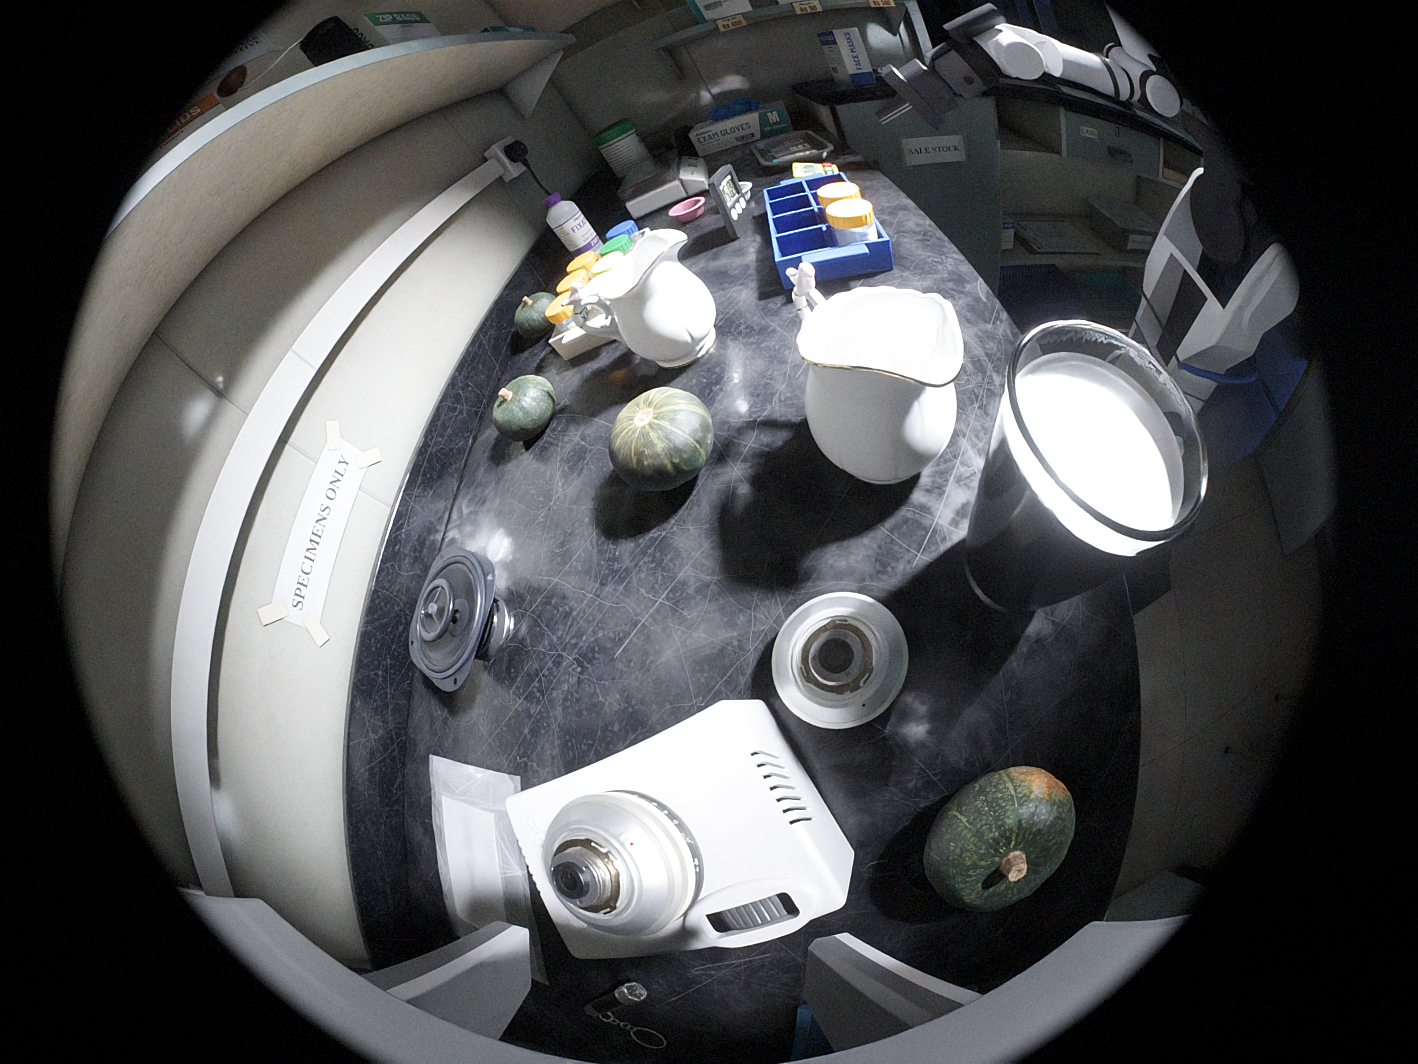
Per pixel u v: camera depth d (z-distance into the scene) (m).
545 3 0.387
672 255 0.269
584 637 0.260
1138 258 0.537
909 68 0.246
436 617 0.258
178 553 0.118
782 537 0.235
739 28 0.511
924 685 0.165
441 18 0.242
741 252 0.404
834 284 0.317
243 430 0.183
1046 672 0.135
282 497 0.232
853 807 0.150
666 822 0.119
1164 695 0.420
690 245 0.463
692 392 0.323
